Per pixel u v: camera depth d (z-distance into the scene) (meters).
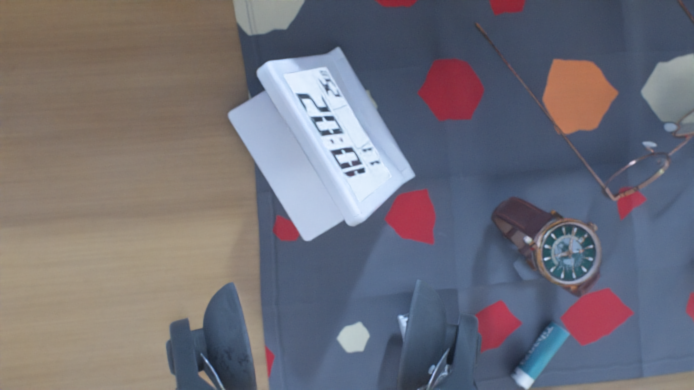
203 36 0.350
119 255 0.348
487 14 0.367
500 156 0.370
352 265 0.362
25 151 0.341
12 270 0.342
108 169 0.346
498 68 0.369
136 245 0.349
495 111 0.369
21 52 0.340
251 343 0.358
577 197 0.376
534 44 0.371
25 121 0.341
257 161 0.348
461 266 0.365
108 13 0.344
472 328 0.174
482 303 0.371
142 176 0.348
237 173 0.354
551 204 0.374
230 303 0.169
